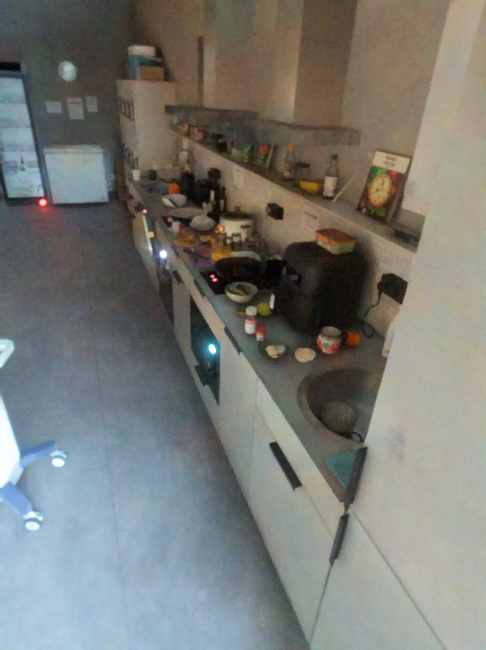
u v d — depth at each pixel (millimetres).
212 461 2261
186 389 2783
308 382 1450
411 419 785
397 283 1556
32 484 2077
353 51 1691
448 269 655
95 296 3905
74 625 1552
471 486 672
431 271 689
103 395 2689
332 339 1560
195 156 4089
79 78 6365
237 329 1747
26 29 5872
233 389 1880
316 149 2049
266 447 1571
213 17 2459
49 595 1637
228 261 2258
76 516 1938
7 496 1832
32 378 2803
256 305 1948
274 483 1543
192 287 2375
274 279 2212
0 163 5988
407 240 1353
